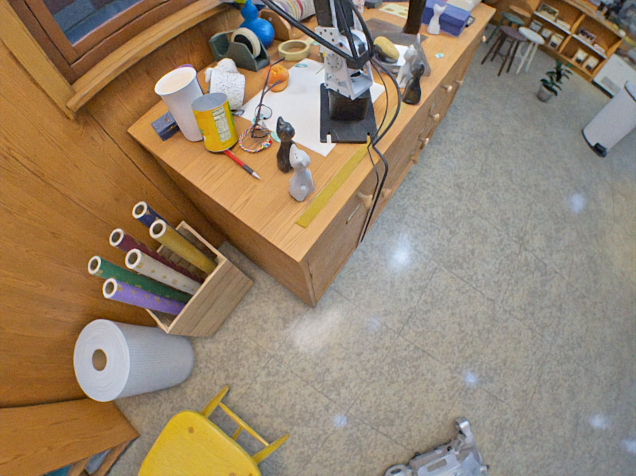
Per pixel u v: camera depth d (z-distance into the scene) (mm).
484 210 1450
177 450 632
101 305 808
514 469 864
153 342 876
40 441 500
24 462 383
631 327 1082
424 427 1007
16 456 374
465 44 734
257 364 1146
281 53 647
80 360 679
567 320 1156
